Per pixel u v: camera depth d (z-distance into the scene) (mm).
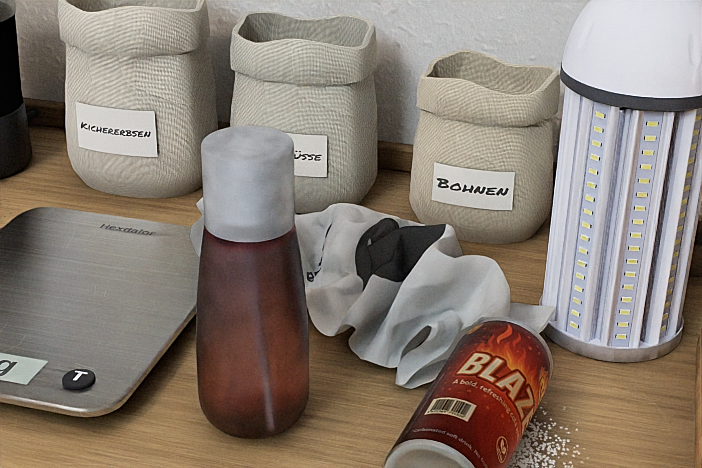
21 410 628
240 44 821
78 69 846
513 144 780
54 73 995
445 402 553
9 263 742
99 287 715
